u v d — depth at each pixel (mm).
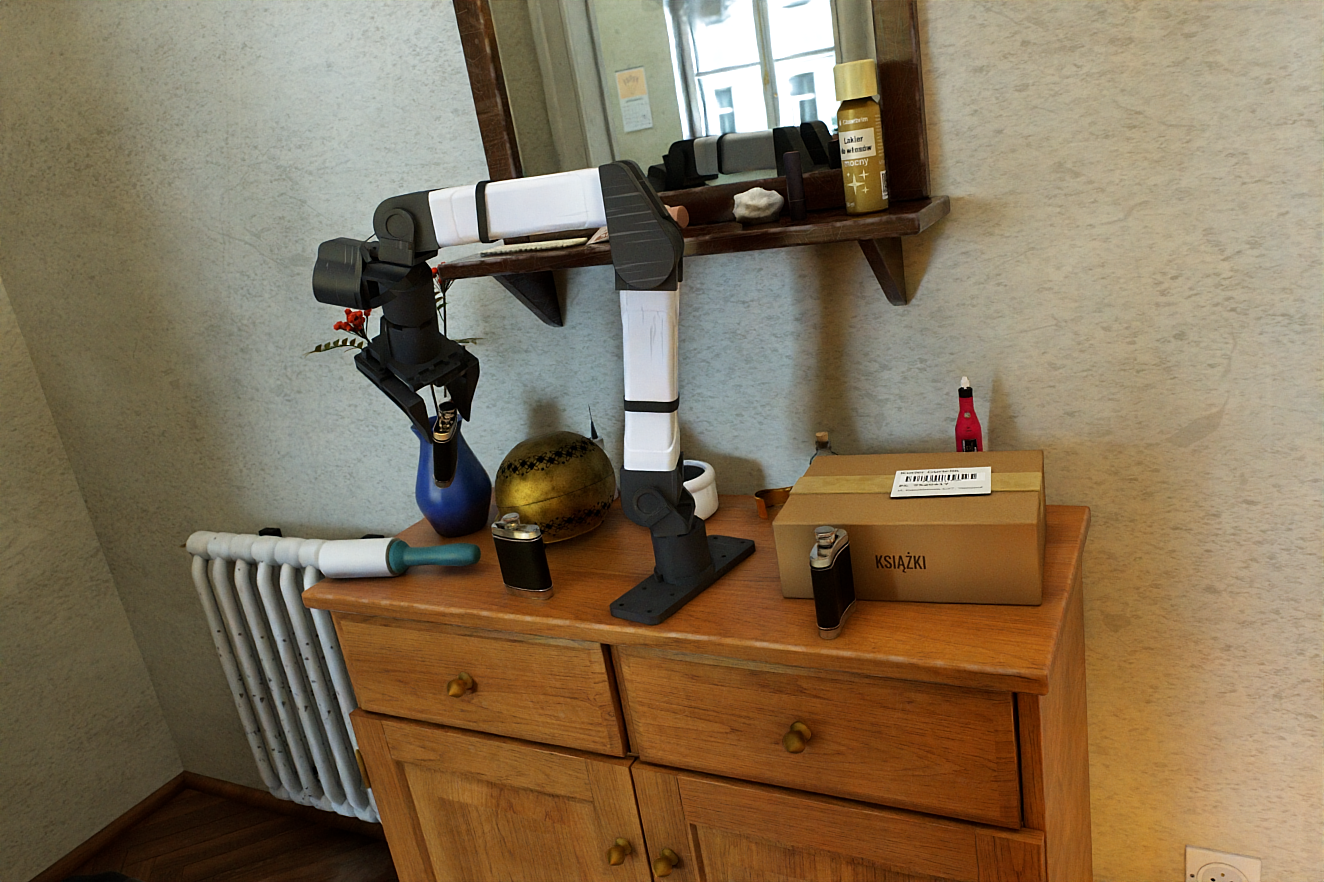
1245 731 1180
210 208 1668
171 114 1632
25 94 1781
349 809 1903
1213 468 1094
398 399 1089
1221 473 1092
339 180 1518
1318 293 992
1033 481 1006
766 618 1015
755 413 1331
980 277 1135
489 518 1429
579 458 1242
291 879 1998
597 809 1174
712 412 1361
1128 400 1109
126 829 2240
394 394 1092
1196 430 1088
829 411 1280
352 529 1791
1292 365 1024
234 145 1592
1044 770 915
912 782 957
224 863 2081
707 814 1094
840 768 991
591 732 1137
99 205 1796
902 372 1217
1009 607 958
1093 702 1255
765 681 995
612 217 959
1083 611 1196
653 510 1062
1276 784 1185
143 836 2218
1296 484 1061
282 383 1739
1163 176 1017
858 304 1212
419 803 1345
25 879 2065
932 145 1109
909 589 992
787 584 1041
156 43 1592
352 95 1450
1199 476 1103
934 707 916
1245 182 987
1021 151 1070
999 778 911
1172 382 1082
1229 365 1051
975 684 877
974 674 874
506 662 1161
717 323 1309
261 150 1570
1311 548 1077
